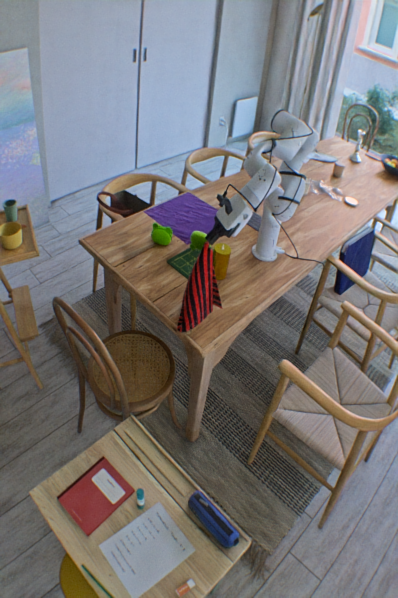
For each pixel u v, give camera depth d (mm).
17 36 2459
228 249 1680
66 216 3395
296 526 1752
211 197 2255
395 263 2621
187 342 1482
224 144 4935
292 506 1819
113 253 1791
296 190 1605
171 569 1065
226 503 1809
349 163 2966
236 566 1599
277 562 1622
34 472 1791
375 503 1850
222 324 1550
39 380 2117
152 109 3896
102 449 1322
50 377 2206
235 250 1909
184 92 4093
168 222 2016
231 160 4600
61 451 1896
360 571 1594
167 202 2159
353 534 1729
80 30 2872
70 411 2070
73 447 1923
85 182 3734
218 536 1117
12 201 1893
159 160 4340
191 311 1450
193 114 4365
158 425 2073
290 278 1804
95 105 3378
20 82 2621
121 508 1183
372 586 1540
